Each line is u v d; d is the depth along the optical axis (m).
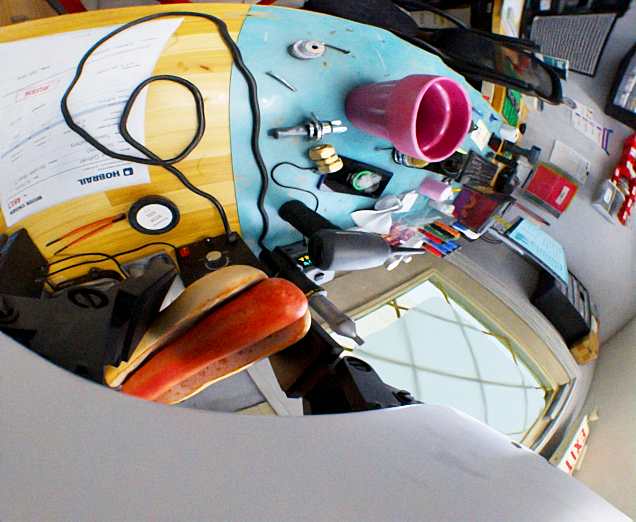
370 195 0.375
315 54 0.107
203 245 0.270
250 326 0.057
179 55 0.061
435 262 0.855
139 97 0.091
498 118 0.335
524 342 0.524
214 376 0.078
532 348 0.497
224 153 0.197
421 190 0.456
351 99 0.184
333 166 0.246
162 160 0.158
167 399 0.077
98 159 0.121
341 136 0.244
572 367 0.326
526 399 0.326
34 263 0.117
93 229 0.174
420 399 0.402
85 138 0.090
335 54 0.118
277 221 0.329
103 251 0.202
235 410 0.343
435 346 0.531
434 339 0.550
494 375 0.436
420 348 0.525
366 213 0.421
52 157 0.078
